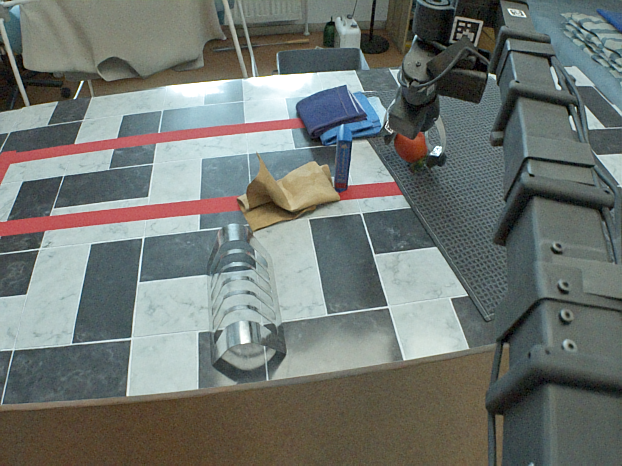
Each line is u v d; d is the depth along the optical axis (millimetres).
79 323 555
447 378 1255
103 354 527
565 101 275
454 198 709
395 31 2572
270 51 2534
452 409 1194
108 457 1090
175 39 1152
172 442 1126
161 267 617
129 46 1146
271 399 1214
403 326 560
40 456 1075
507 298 210
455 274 612
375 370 573
